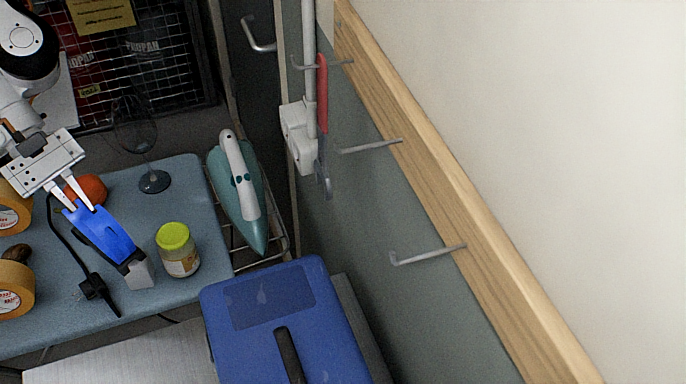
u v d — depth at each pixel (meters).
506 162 0.451
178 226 1.064
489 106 0.453
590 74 0.334
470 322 0.604
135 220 1.207
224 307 0.880
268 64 1.539
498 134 0.451
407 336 0.845
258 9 1.465
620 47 0.307
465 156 0.516
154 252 1.157
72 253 1.144
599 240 0.367
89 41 2.282
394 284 0.838
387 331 0.951
